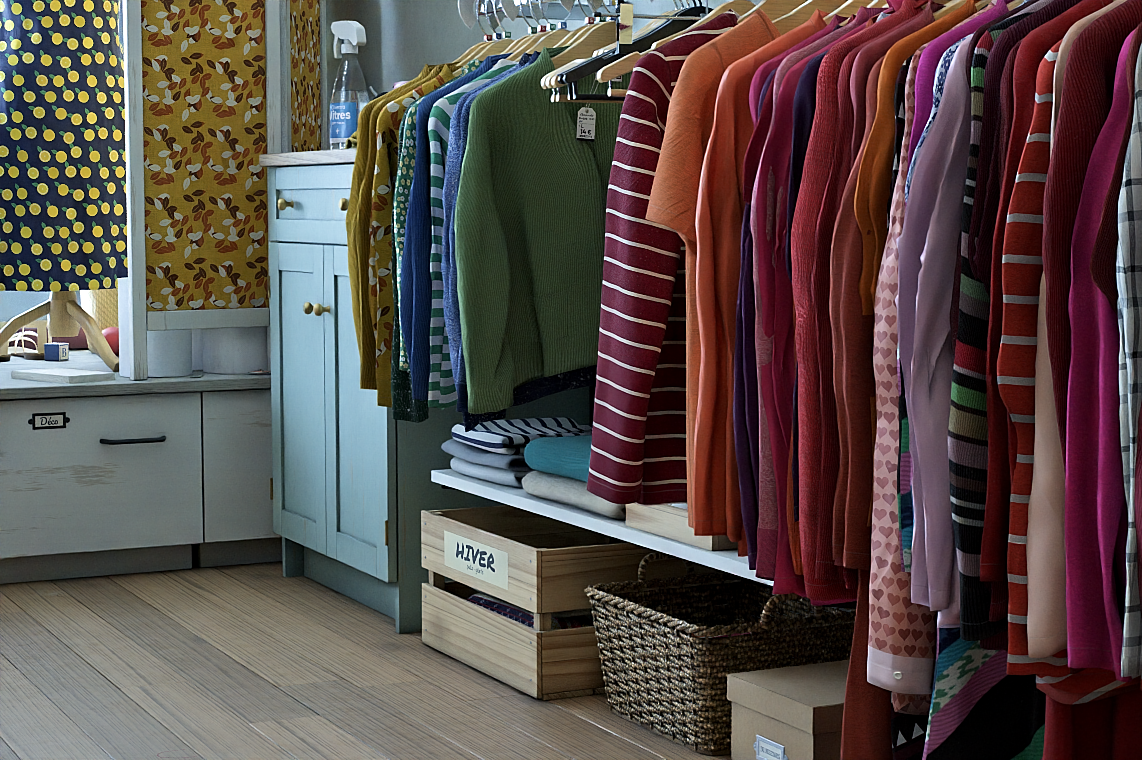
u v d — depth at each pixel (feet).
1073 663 6.242
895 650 7.130
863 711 7.394
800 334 7.435
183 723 10.079
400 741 9.738
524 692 10.635
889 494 7.140
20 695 10.652
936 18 7.270
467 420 10.349
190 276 14.119
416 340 10.656
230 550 14.436
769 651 9.488
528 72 10.118
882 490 7.167
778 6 8.868
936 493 6.818
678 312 8.758
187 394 14.016
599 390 8.747
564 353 10.310
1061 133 6.085
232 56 14.185
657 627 9.655
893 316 7.040
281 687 10.820
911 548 6.985
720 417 8.098
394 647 11.786
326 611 12.820
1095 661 6.276
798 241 7.397
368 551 12.374
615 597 10.008
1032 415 6.464
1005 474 6.540
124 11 13.742
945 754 7.036
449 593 11.507
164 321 14.012
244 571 14.206
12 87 14.362
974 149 6.535
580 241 10.300
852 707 7.395
